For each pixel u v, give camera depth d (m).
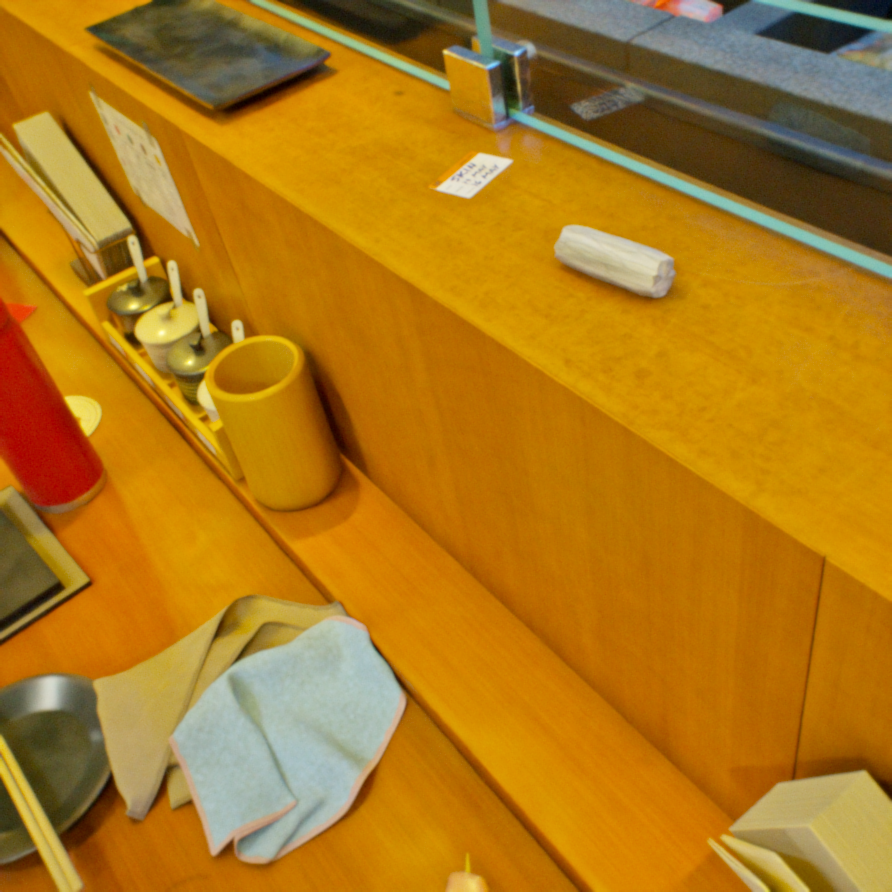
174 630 0.849
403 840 0.684
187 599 0.871
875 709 0.432
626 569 0.559
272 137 0.758
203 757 0.740
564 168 0.655
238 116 0.794
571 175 0.647
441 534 0.810
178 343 0.993
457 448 0.675
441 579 0.805
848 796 0.439
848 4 0.742
